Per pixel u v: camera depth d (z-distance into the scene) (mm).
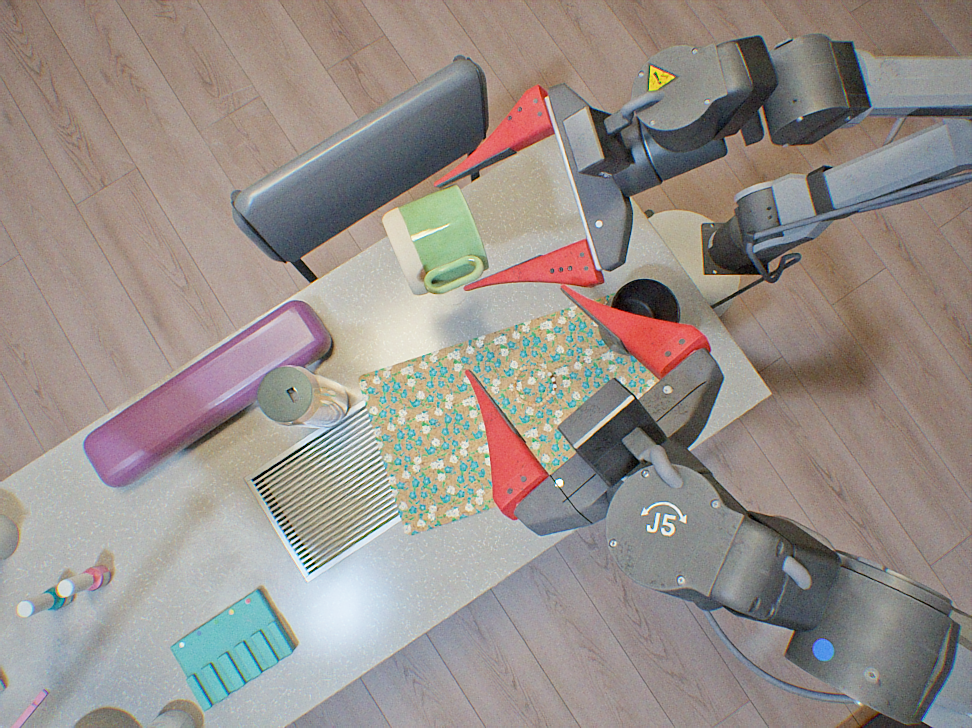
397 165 918
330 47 1758
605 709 1549
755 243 773
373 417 872
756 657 1567
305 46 1757
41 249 1678
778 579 272
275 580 847
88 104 1731
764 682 1560
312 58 1753
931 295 1687
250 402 845
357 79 1747
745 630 1575
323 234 967
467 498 859
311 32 1763
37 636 834
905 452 1634
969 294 1689
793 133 451
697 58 409
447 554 854
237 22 1765
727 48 401
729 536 265
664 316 849
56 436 1617
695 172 1723
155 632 837
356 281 899
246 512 858
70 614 839
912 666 259
